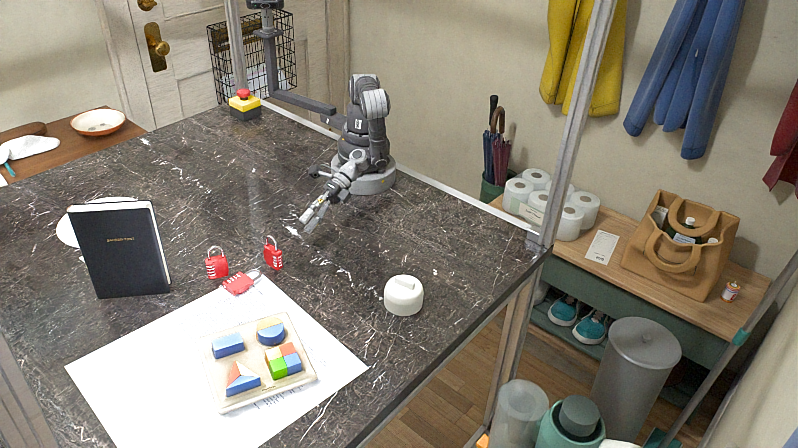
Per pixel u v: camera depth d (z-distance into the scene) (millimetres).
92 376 1055
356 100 1432
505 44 2375
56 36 1937
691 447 2046
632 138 2194
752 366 1694
